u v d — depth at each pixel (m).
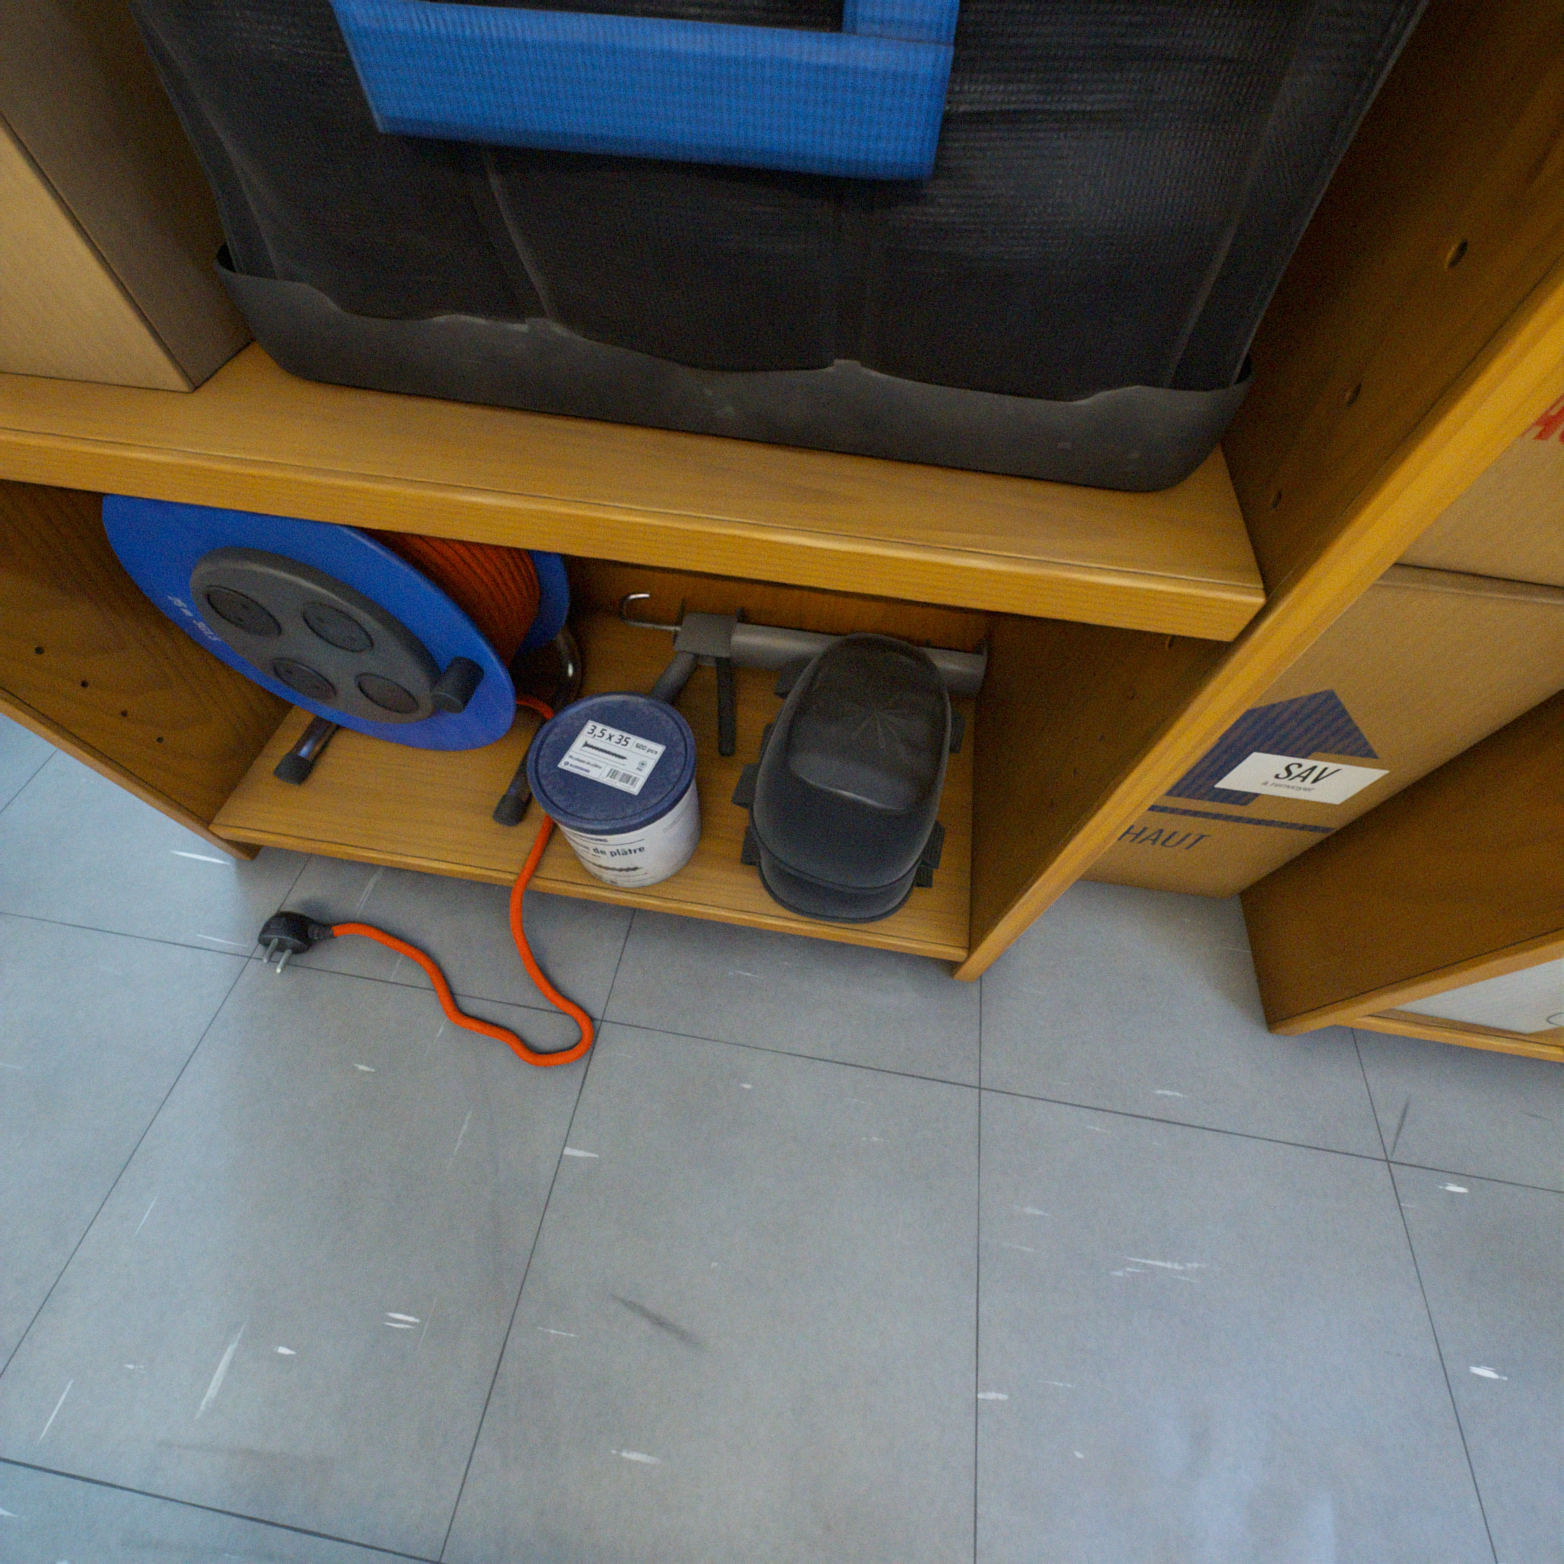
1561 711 0.355
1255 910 0.574
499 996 0.536
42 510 0.403
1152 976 0.558
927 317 0.180
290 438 0.230
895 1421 0.409
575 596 0.676
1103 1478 0.398
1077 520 0.217
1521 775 0.370
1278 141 0.155
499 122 0.151
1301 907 0.520
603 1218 0.460
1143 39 0.140
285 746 0.586
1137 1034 0.533
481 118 0.151
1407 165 0.174
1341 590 0.191
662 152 0.150
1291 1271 0.454
